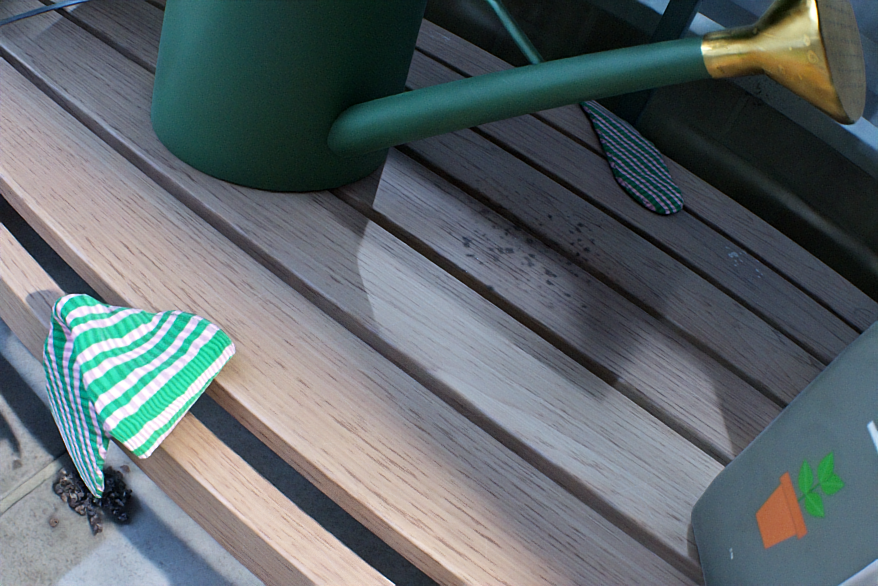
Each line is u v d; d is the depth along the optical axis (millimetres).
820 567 230
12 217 670
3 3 505
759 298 510
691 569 320
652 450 362
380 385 337
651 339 430
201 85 372
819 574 229
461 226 451
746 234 580
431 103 335
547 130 594
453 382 353
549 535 305
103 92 442
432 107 335
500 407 351
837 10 192
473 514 302
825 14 181
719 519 302
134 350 297
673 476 353
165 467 312
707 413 397
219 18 342
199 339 303
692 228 553
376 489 296
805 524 245
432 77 601
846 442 236
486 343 381
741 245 567
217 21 344
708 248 538
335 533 549
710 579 299
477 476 317
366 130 376
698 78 240
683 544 323
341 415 318
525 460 347
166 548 493
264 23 341
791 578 244
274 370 324
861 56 212
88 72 455
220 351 303
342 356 343
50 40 475
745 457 294
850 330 528
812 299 540
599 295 445
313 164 413
